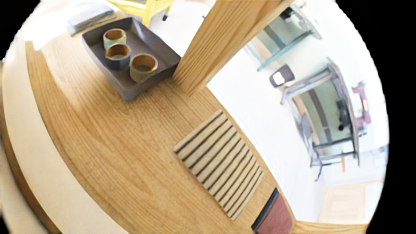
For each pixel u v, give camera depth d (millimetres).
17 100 98
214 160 327
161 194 269
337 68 467
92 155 228
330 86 897
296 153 1120
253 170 372
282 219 375
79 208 139
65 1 212
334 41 525
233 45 176
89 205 159
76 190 155
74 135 218
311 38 738
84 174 213
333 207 1198
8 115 82
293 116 1271
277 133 1002
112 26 257
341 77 475
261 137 886
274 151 928
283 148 1003
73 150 212
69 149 208
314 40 725
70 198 136
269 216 348
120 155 253
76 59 239
